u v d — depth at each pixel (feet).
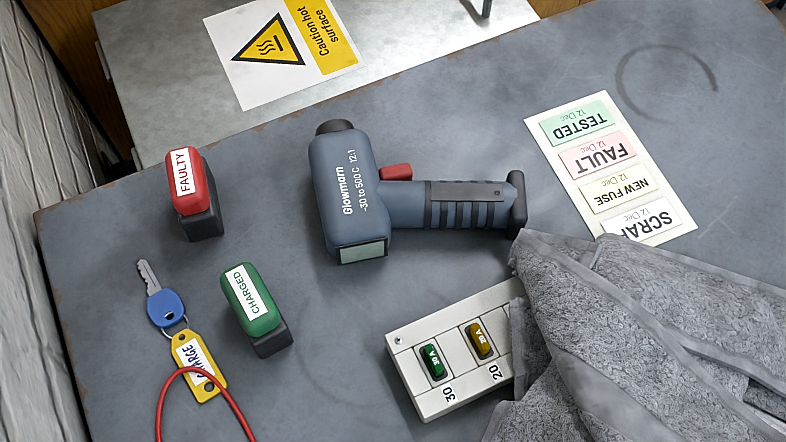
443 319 1.538
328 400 1.528
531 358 1.476
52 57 2.999
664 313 1.399
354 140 1.657
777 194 1.742
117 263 1.674
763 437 1.288
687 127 1.832
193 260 1.676
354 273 1.658
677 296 1.435
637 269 1.463
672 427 1.266
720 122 1.839
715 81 1.898
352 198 1.588
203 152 1.809
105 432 1.499
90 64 3.065
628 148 1.797
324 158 1.635
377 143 1.816
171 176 1.569
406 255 1.677
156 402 1.527
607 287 1.381
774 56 1.936
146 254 1.684
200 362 1.555
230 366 1.562
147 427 1.503
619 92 1.883
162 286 1.647
